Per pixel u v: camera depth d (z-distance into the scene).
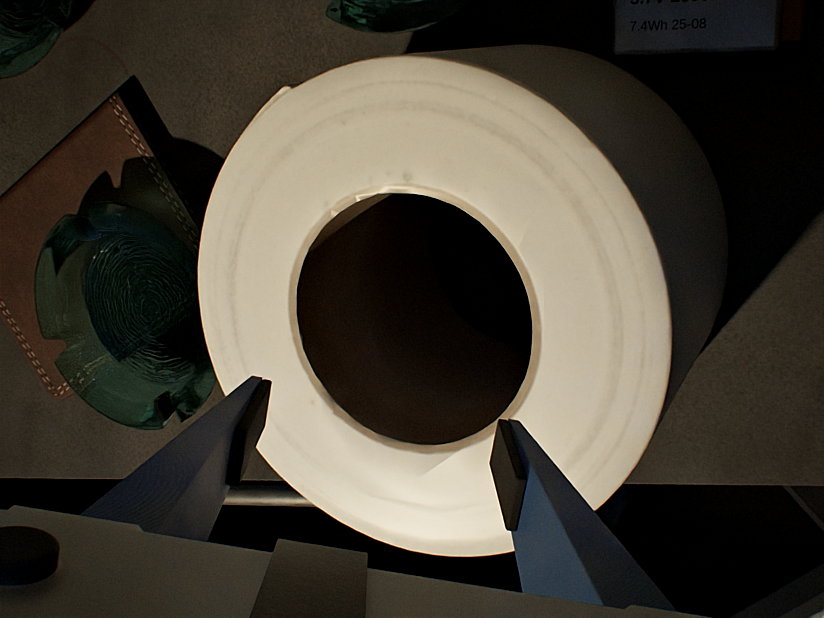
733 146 0.335
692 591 1.431
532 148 0.256
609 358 0.262
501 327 0.392
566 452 0.275
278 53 0.402
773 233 0.337
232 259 0.308
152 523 0.107
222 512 1.796
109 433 0.505
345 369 0.320
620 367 0.262
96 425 0.508
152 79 0.433
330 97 0.278
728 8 0.317
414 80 0.266
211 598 0.070
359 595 0.069
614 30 0.335
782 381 0.350
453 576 1.610
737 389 0.357
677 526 1.414
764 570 1.375
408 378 0.338
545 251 0.262
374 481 0.307
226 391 0.325
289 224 0.295
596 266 0.257
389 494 0.306
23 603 0.065
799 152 0.327
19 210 0.477
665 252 0.256
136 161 0.437
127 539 0.077
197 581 0.072
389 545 1.650
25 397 0.526
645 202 0.255
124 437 0.501
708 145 0.339
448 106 0.264
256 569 0.076
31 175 0.467
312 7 0.390
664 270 0.252
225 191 0.303
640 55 0.341
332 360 0.316
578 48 0.349
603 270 0.257
